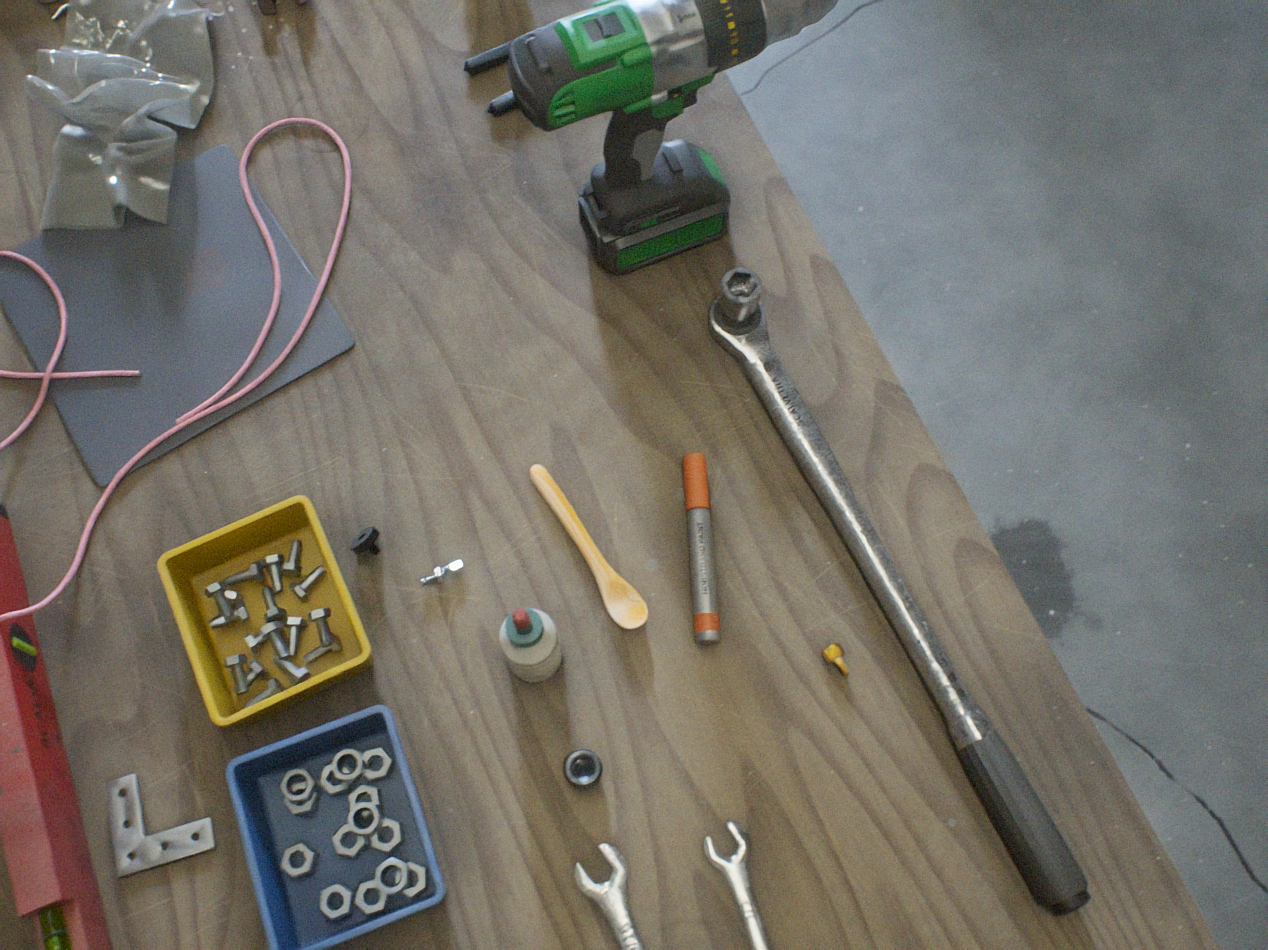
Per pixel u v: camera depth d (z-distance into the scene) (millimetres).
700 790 750
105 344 868
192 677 778
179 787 752
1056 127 2022
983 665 778
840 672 777
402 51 970
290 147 935
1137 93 2048
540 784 751
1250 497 1769
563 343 869
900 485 826
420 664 781
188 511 821
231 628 788
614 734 763
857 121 2029
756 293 815
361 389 856
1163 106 2037
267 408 851
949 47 2087
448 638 787
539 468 824
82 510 822
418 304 882
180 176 923
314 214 912
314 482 829
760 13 708
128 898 727
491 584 801
